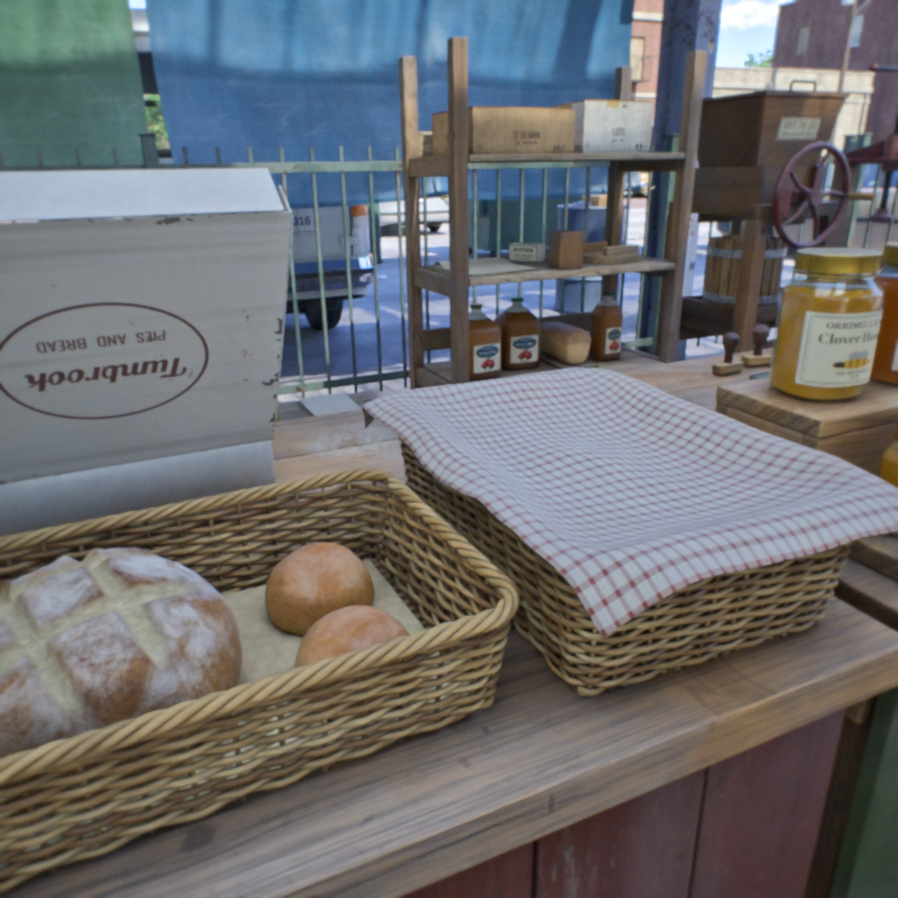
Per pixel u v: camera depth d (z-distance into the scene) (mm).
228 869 353
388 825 375
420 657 393
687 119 2381
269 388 637
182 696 392
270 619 533
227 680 421
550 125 2256
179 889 343
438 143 2354
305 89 3217
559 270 2410
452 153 2094
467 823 379
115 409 587
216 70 3031
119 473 651
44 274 464
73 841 345
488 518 521
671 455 603
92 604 403
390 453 871
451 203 2153
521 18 3481
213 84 3036
